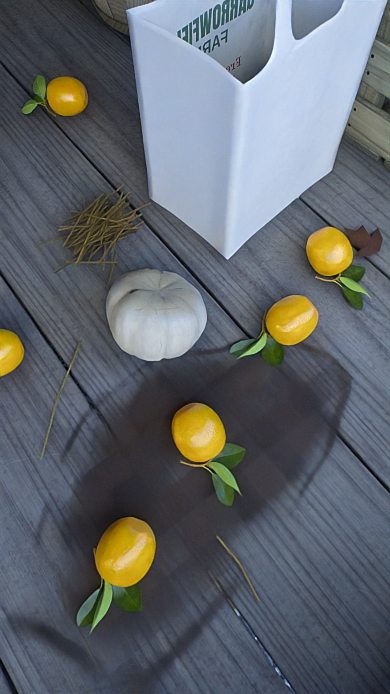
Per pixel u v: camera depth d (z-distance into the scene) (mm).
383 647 427
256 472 492
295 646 427
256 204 584
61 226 601
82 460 499
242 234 603
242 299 583
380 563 456
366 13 470
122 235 621
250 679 416
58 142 700
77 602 442
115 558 409
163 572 452
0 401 527
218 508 477
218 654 424
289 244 619
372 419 518
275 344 553
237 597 444
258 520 473
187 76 445
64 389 533
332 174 673
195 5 486
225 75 405
